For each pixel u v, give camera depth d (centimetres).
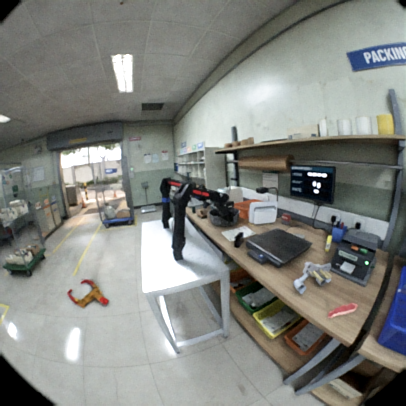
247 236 102.1
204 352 76.4
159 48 137.0
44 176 327.2
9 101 80.0
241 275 146.0
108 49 111.1
